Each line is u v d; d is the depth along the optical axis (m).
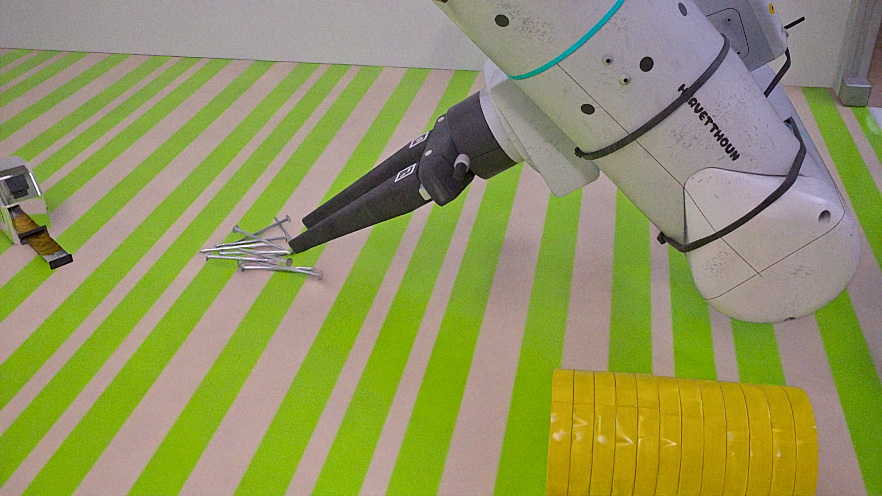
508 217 0.812
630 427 0.469
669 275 0.722
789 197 0.491
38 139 0.990
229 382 0.615
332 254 0.762
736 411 0.470
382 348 0.645
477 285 0.715
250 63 1.199
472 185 0.870
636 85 0.460
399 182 0.645
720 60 0.473
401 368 0.625
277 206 0.840
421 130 0.990
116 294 0.714
